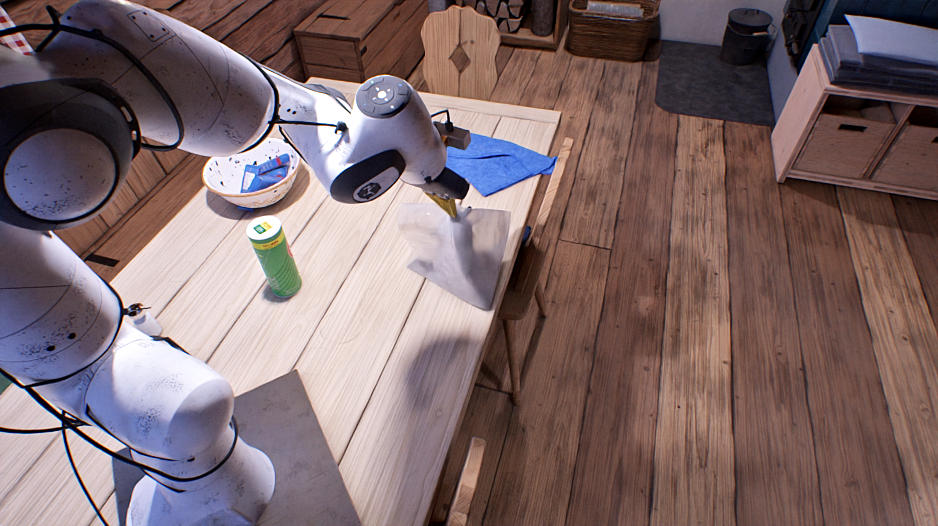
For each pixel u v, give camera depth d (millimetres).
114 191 400
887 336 1940
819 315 2012
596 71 3299
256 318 1119
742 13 3182
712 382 1834
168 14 1810
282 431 929
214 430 579
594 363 1898
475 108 1646
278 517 833
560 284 2148
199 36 477
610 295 2104
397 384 1005
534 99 3097
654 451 1681
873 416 1734
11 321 429
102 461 917
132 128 419
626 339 1962
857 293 2078
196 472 697
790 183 2534
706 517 1541
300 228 1301
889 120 2238
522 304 1510
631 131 2865
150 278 1203
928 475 1601
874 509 1541
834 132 2304
